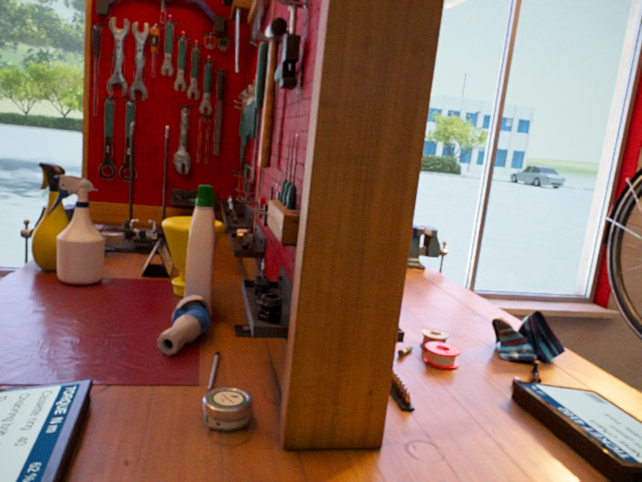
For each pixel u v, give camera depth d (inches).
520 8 100.06
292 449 27.91
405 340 46.15
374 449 28.88
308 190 25.48
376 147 25.55
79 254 50.30
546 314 107.82
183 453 26.71
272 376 36.42
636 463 28.18
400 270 27.08
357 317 27.13
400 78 25.11
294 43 34.07
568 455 30.37
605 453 28.74
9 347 36.41
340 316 26.93
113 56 78.11
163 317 45.28
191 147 83.34
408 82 25.22
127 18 77.92
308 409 27.61
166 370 35.48
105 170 81.48
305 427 27.79
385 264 26.85
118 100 79.88
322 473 26.29
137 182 82.77
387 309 27.37
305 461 27.13
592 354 114.52
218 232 50.44
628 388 40.89
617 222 79.20
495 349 46.31
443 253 77.94
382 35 24.54
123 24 77.97
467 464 28.40
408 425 31.81
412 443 29.88
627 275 112.24
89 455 25.75
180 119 82.18
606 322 113.58
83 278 50.98
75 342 38.36
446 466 28.01
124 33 77.79
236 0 67.88
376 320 27.37
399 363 40.99
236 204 82.54
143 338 40.38
